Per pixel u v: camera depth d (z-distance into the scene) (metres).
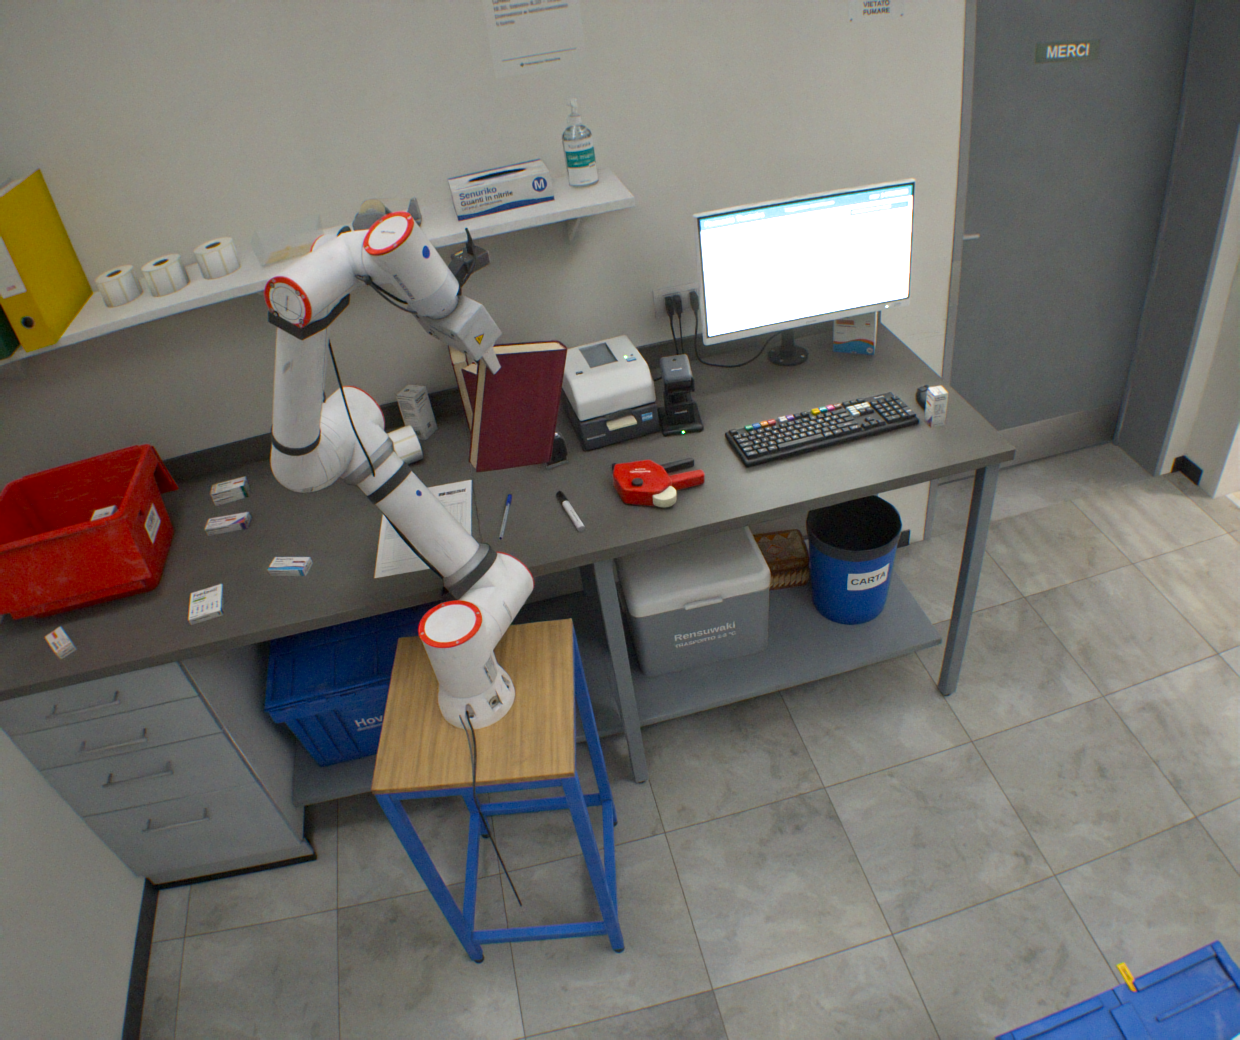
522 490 1.972
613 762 2.435
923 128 2.078
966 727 2.347
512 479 2.012
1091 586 2.684
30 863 1.718
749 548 2.317
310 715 2.120
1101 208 2.598
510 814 2.340
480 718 1.594
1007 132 2.382
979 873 2.001
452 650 1.494
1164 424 2.929
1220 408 2.783
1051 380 2.993
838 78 1.962
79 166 1.715
